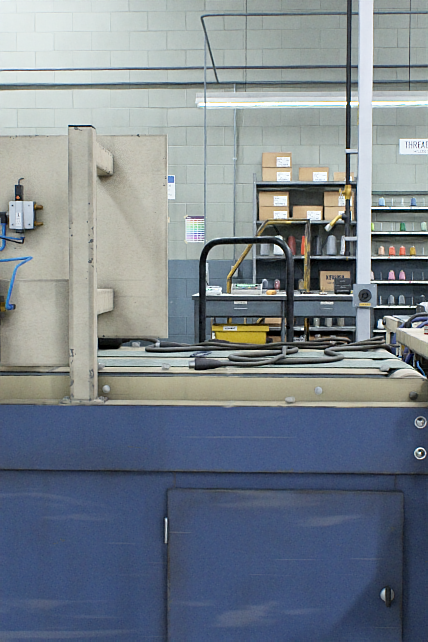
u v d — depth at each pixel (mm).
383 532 1943
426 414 1930
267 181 9992
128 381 2029
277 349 2553
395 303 10458
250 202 10476
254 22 10368
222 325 7836
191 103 10448
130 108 10484
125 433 1962
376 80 10306
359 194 4473
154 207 2248
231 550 1960
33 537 1999
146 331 2265
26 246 2268
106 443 1965
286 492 1948
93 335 1968
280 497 1949
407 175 10377
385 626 1953
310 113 10392
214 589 1966
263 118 10419
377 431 1937
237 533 1957
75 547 1996
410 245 10416
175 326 10590
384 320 6055
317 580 1955
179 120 10465
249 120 10428
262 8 10356
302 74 10373
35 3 10472
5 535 2002
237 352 2465
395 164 10377
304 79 10375
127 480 1983
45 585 2003
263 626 1965
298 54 10364
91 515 1991
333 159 10406
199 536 1961
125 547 1991
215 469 1957
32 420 1970
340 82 10325
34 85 10493
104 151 2121
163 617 1995
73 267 1959
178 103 10455
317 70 10363
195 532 1961
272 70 10386
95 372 1990
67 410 1966
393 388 2002
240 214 10488
